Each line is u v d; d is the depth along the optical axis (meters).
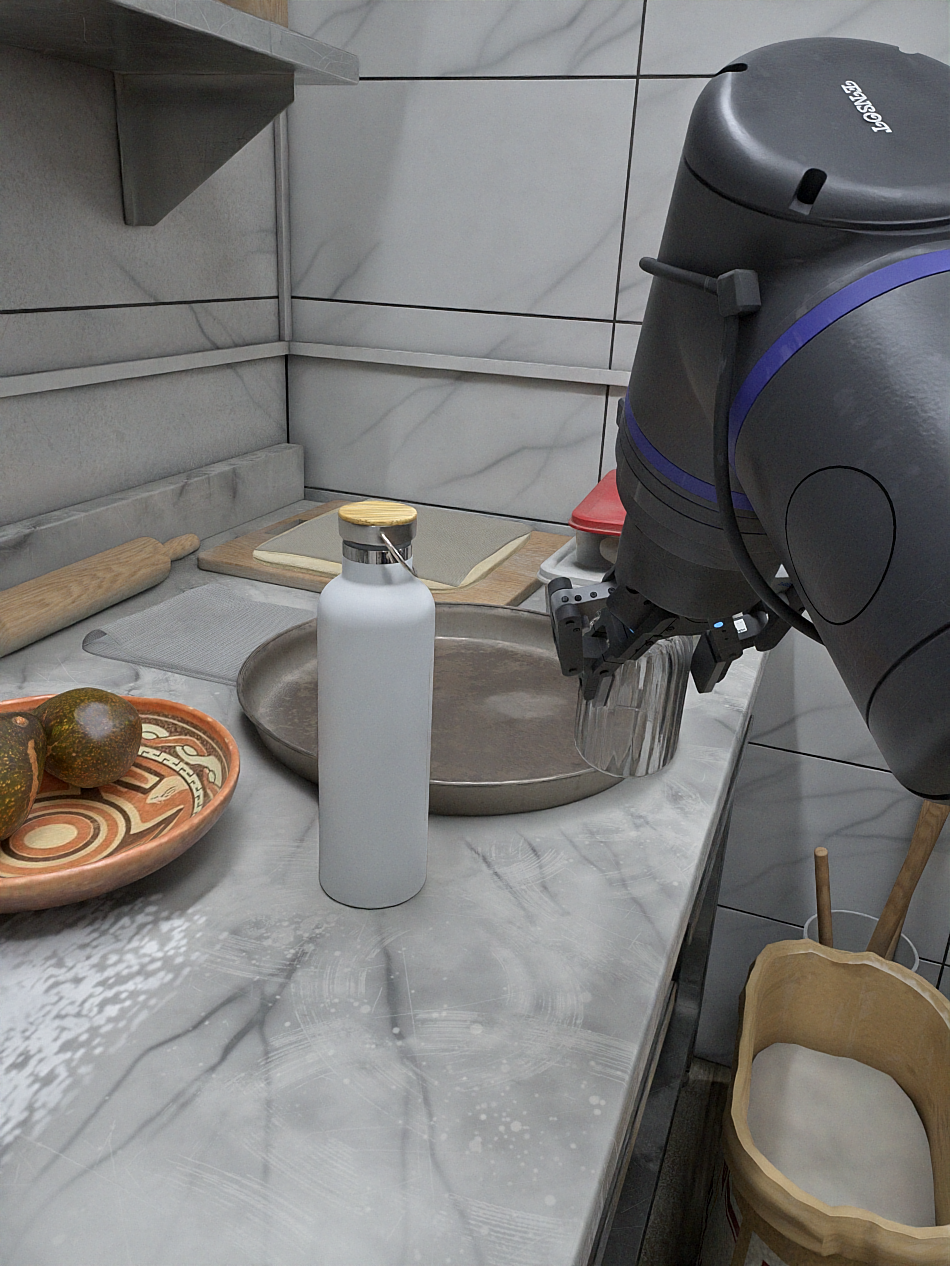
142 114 1.186
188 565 1.309
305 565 1.239
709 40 1.259
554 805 0.783
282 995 0.582
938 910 1.511
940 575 0.242
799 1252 1.009
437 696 0.967
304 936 0.631
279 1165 0.477
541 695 0.980
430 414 1.553
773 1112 1.271
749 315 0.302
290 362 1.613
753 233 0.296
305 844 0.725
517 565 1.316
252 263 1.485
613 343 1.420
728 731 0.928
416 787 0.641
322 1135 0.494
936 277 0.273
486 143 1.395
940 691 0.239
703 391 0.333
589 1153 0.491
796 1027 1.361
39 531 1.124
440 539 1.358
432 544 1.334
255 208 1.469
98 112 1.160
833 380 0.275
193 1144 0.486
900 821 1.488
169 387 1.356
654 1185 1.320
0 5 0.836
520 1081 0.531
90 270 1.187
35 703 0.793
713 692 1.009
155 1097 0.511
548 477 1.516
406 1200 0.463
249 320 1.502
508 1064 0.541
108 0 0.795
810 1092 1.307
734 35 1.248
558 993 0.594
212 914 0.647
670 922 0.661
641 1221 1.271
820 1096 1.304
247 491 1.498
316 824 0.750
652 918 0.664
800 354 0.284
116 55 1.050
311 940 0.628
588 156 1.352
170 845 0.623
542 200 1.392
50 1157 0.477
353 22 1.409
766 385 0.294
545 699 0.972
